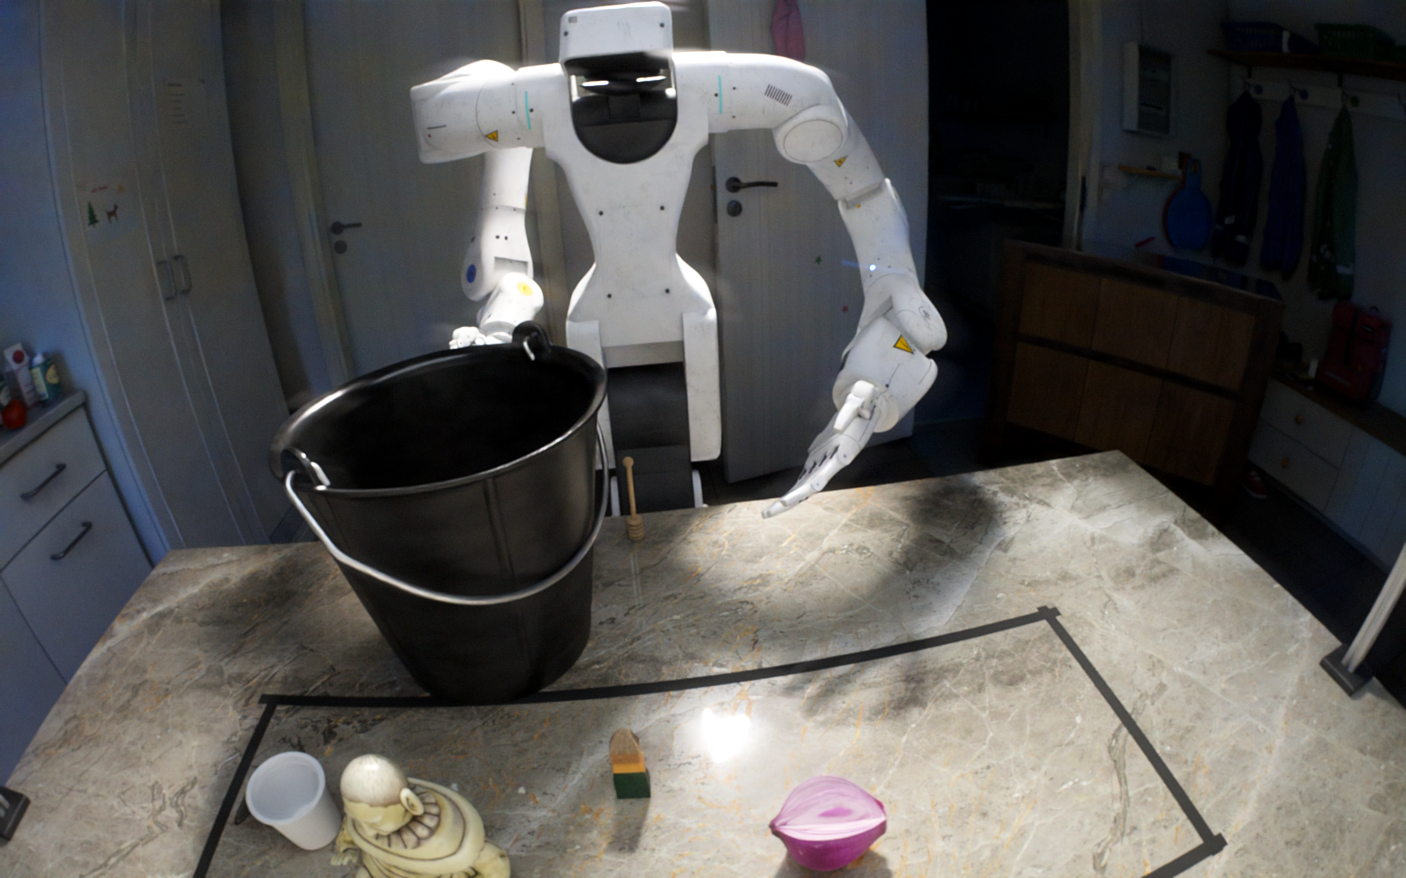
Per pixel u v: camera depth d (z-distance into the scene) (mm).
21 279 839
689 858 406
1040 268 1860
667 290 795
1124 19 1855
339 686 558
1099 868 342
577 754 498
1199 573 617
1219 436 1576
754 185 1757
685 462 899
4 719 599
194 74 1225
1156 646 532
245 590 691
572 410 614
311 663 584
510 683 538
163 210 1183
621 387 882
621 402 875
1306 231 1795
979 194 3296
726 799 454
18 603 712
